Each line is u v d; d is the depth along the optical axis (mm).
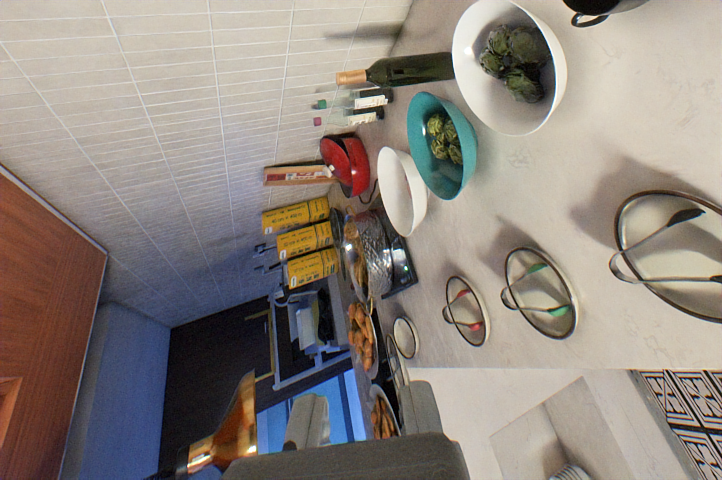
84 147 1040
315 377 4178
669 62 409
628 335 462
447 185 757
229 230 2071
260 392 3987
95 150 1068
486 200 726
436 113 848
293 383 4099
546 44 518
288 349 4306
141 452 2964
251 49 948
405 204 1009
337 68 1148
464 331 798
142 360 3064
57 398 1223
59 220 1270
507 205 668
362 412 1573
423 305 999
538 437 1298
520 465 1235
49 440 1168
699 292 383
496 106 613
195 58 906
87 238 1488
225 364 4089
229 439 1085
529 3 604
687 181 396
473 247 772
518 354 651
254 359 4174
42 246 1159
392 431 1169
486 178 724
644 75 435
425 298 987
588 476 1167
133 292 2435
